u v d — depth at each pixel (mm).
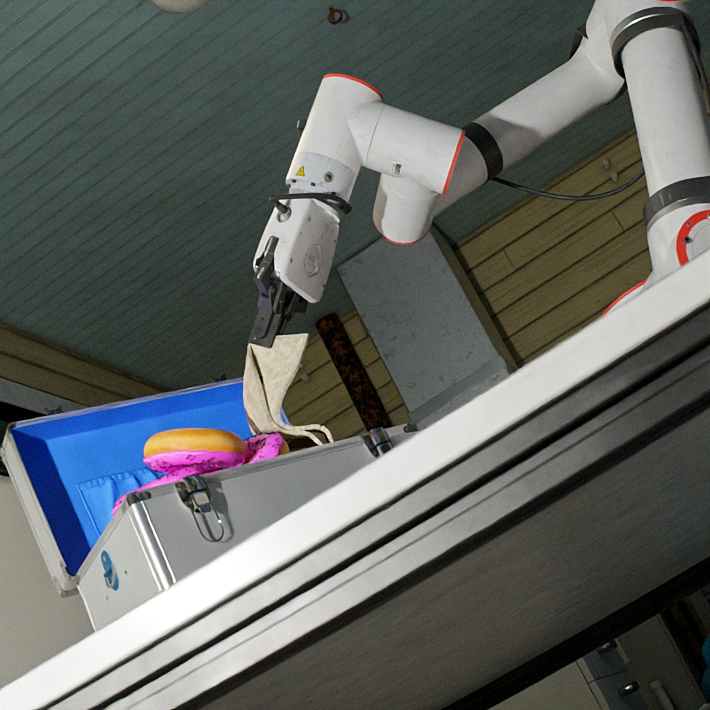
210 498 1113
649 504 1212
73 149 3323
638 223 4840
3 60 2876
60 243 3699
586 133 4768
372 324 4641
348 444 1233
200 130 3537
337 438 5112
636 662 3943
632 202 4866
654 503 1224
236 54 3302
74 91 3110
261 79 3459
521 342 4910
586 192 4940
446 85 3962
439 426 687
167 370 4858
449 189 1482
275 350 1346
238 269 4401
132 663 738
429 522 697
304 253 1349
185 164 3654
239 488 1140
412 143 1366
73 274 3891
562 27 3975
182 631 730
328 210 1370
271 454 1195
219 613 724
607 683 2856
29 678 753
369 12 3417
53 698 744
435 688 1866
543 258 4957
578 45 1627
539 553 1140
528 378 673
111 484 1359
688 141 1354
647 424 652
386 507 699
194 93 3367
